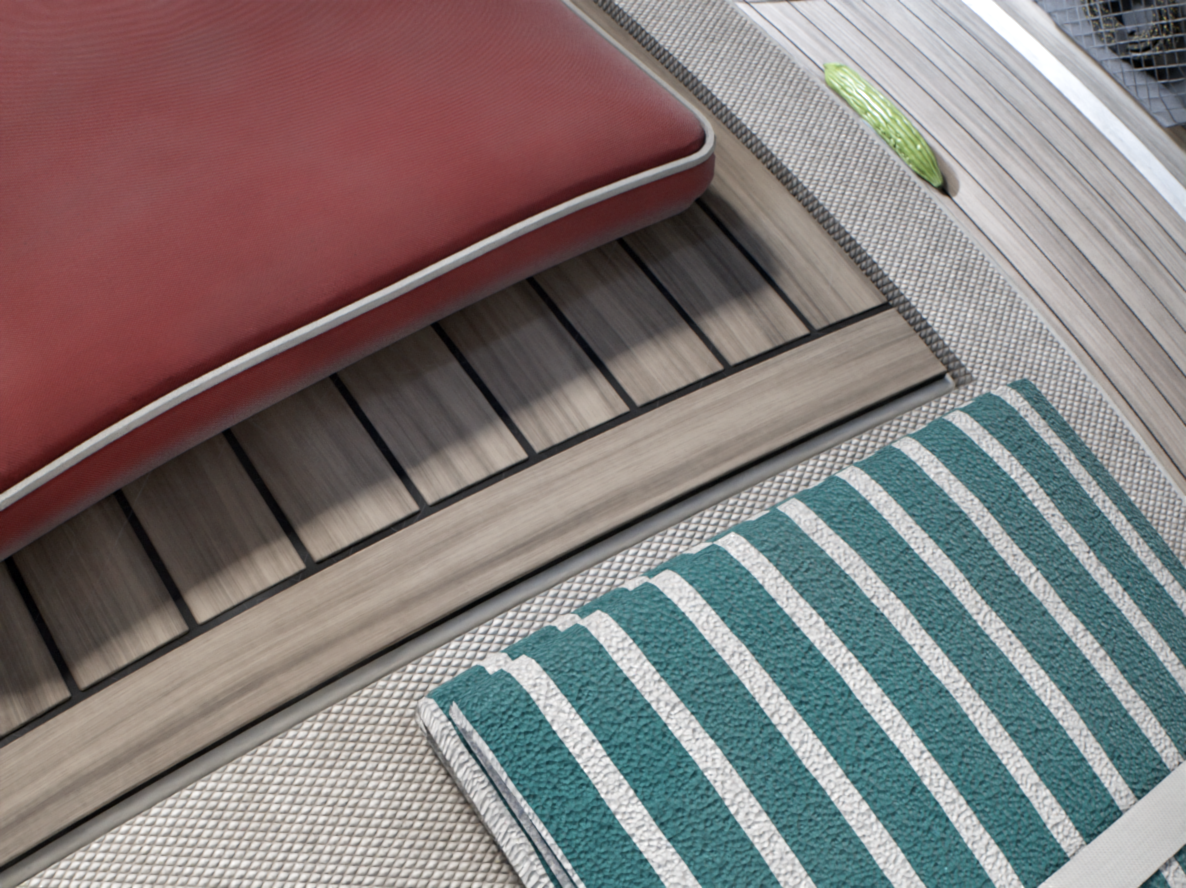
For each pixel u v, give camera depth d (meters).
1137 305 1.082
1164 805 0.392
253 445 0.472
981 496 0.428
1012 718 0.397
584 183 0.465
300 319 0.438
